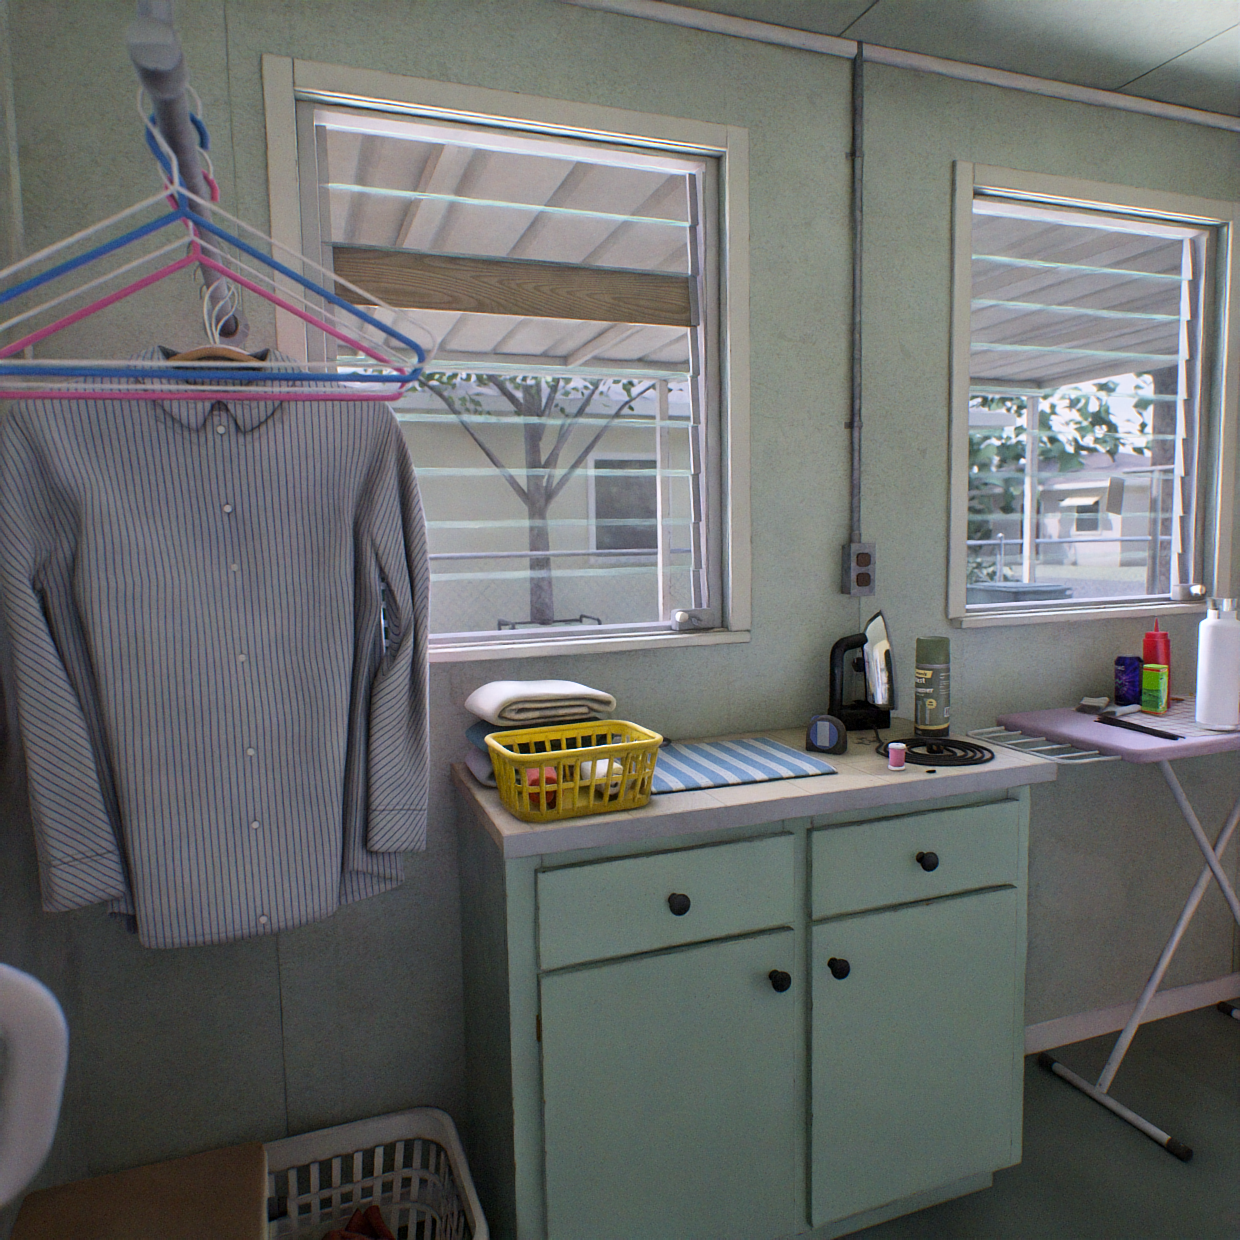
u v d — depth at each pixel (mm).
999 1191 1807
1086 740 1845
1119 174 2158
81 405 1079
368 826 1250
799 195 1870
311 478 1179
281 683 1205
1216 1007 2476
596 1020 1386
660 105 1752
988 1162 1687
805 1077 1552
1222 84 2086
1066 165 2101
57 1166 1381
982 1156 1681
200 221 807
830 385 1932
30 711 1076
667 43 1747
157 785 1131
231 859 1180
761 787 1500
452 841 1727
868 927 1549
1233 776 2462
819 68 1863
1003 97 2025
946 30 1839
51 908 1105
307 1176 1682
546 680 1685
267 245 1533
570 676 1782
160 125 758
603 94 1712
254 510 1164
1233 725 1874
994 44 1895
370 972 1692
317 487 1188
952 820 1593
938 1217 1741
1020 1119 1732
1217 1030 2364
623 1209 1428
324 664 1200
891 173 1942
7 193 1387
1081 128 2108
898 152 1943
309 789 1209
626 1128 1418
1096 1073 2189
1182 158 2222
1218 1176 1837
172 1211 1025
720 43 1784
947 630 2090
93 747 1117
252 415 1141
